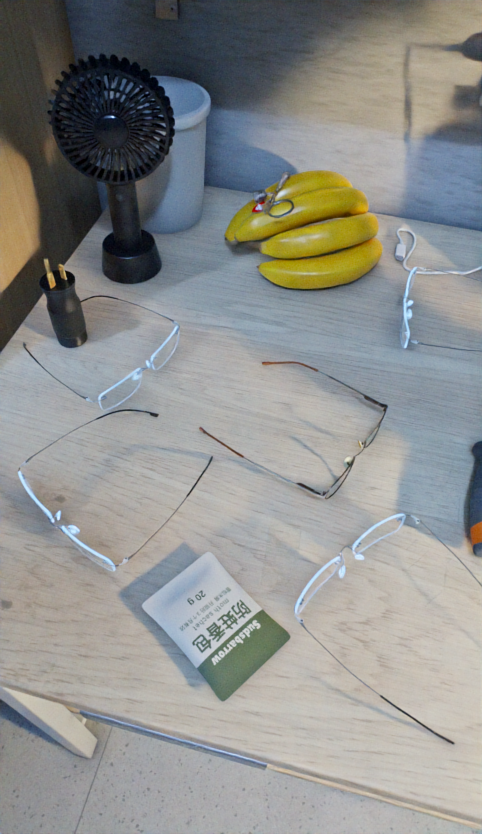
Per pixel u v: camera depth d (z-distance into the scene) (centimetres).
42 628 43.3
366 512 50.4
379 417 57.0
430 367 61.5
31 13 62.8
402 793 37.5
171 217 73.0
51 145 72.6
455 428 56.5
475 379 60.7
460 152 71.1
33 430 54.7
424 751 39.1
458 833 103.7
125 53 71.5
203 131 67.7
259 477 52.3
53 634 43.1
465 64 63.7
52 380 58.7
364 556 47.8
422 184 75.4
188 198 72.1
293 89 70.1
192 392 58.2
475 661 42.9
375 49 64.7
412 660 42.8
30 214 71.5
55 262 80.3
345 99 69.6
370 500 51.2
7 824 102.3
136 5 67.0
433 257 73.7
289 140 75.2
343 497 51.3
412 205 78.0
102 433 54.7
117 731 112.1
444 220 78.5
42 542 47.7
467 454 54.6
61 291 55.3
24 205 69.8
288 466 53.1
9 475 51.5
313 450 54.3
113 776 107.4
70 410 56.3
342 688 41.4
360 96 68.9
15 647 42.4
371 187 77.4
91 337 62.7
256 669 41.4
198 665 41.3
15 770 107.4
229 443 54.5
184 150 66.5
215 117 75.1
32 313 64.8
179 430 55.2
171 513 49.7
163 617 43.3
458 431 56.3
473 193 74.7
